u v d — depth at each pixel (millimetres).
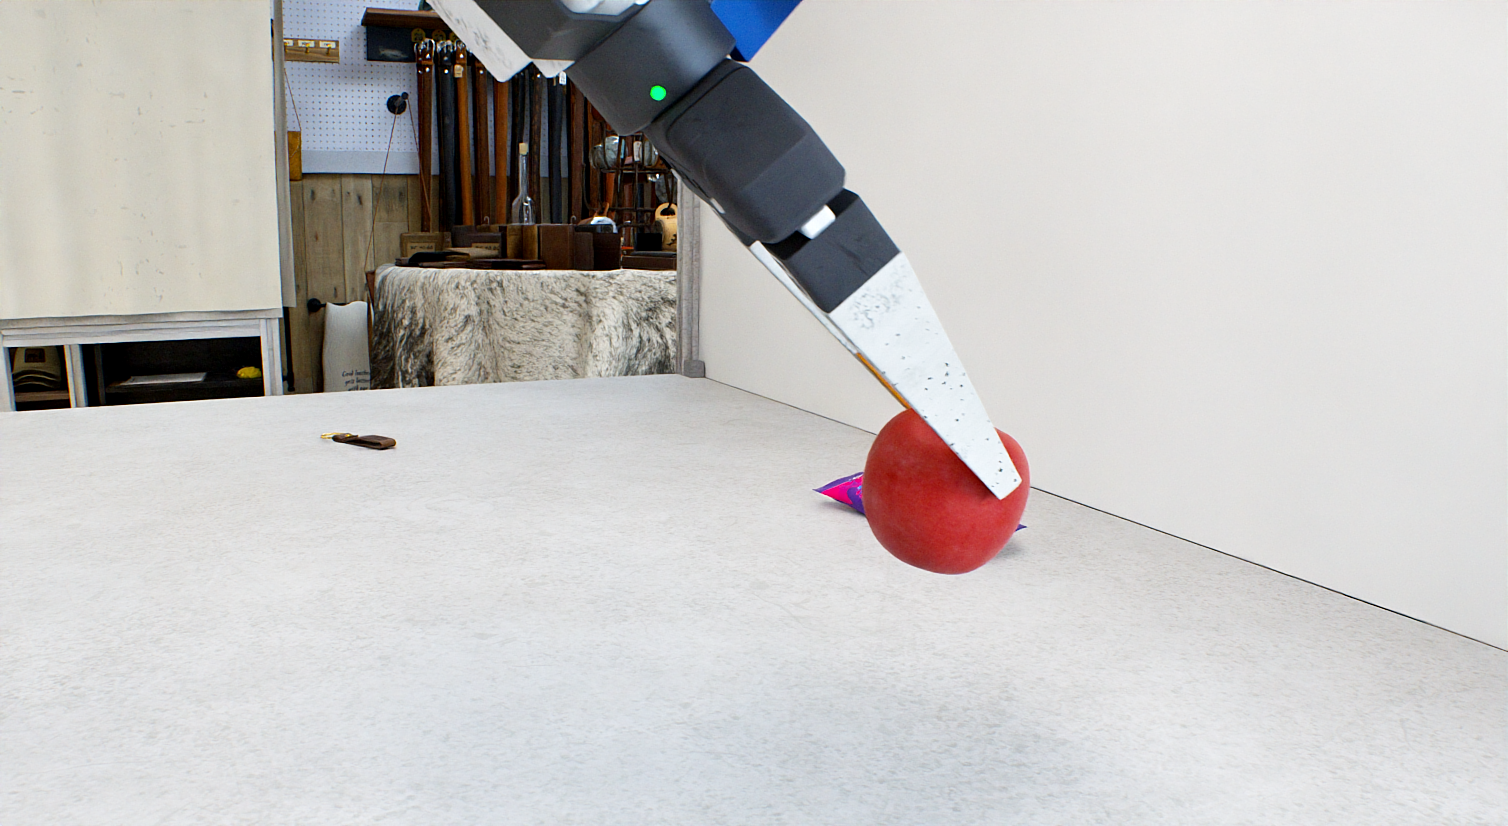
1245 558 756
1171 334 806
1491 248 568
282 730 462
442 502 875
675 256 2334
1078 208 887
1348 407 667
